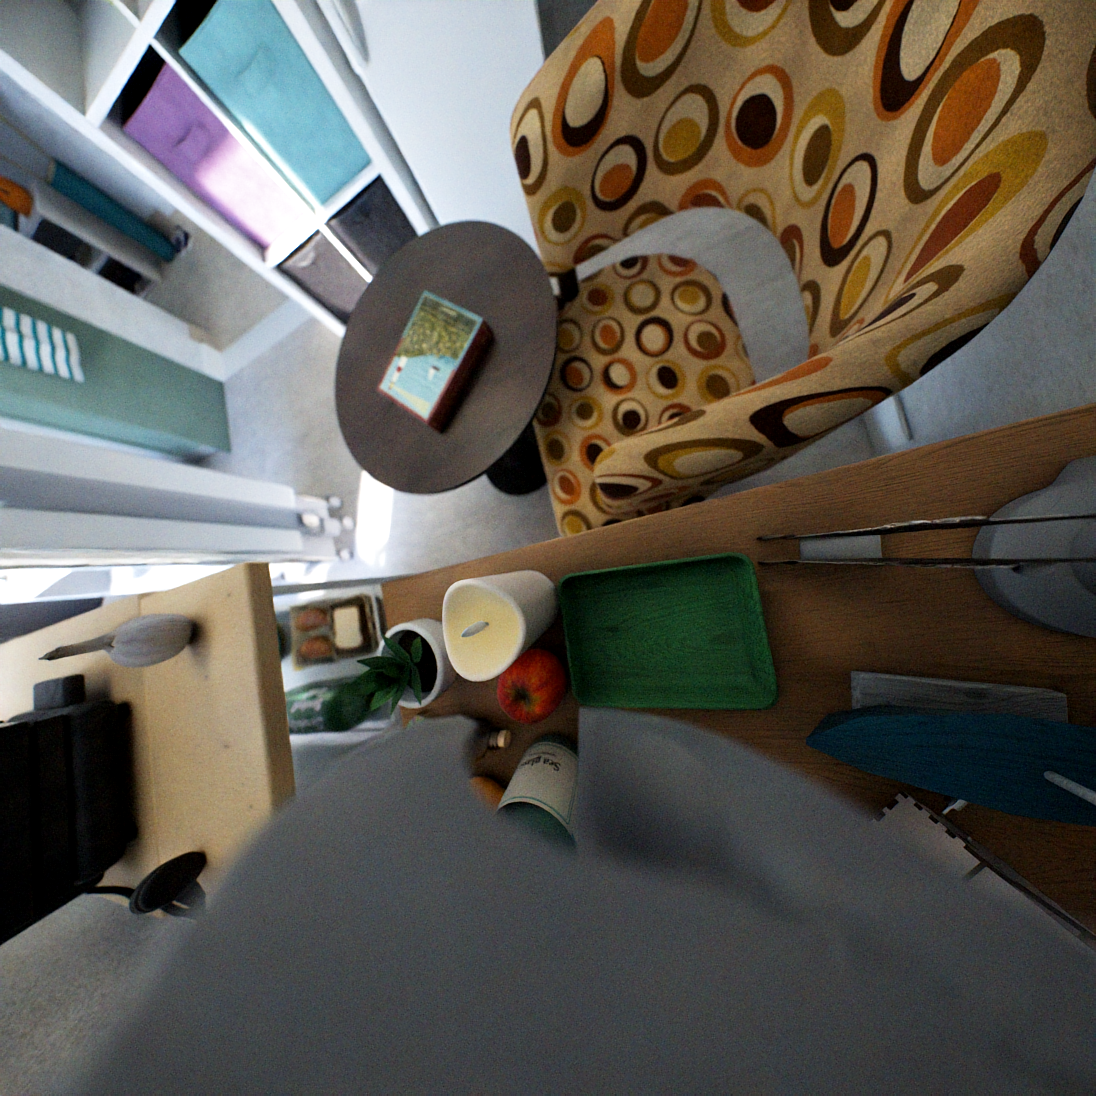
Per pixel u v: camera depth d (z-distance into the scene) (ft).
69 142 5.273
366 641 2.043
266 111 2.380
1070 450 0.526
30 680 1.378
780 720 0.662
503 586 0.553
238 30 2.040
